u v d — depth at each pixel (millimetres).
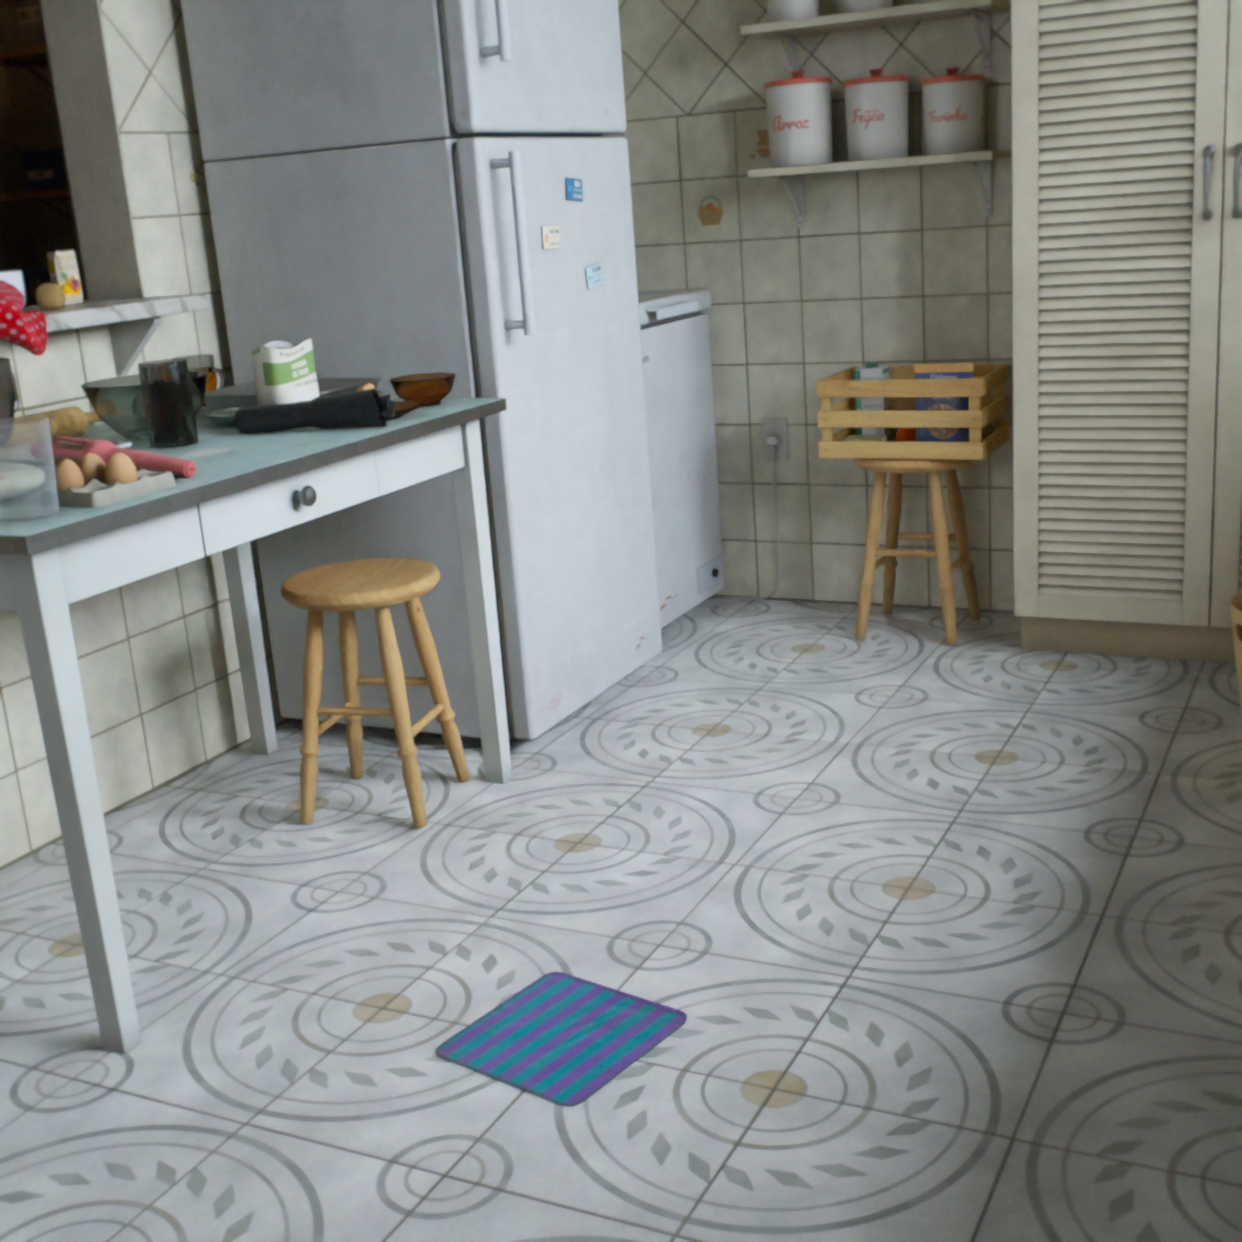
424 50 2828
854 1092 1931
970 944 2278
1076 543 3460
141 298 3002
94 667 2986
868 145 3617
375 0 2845
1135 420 3327
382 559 2994
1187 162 3140
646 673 3678
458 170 2878
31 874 2781
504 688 3155
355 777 3121
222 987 2316
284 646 3379
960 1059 1985
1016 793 2813
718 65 3904
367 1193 1803
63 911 2618
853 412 3651
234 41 3008
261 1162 1878
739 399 4128
